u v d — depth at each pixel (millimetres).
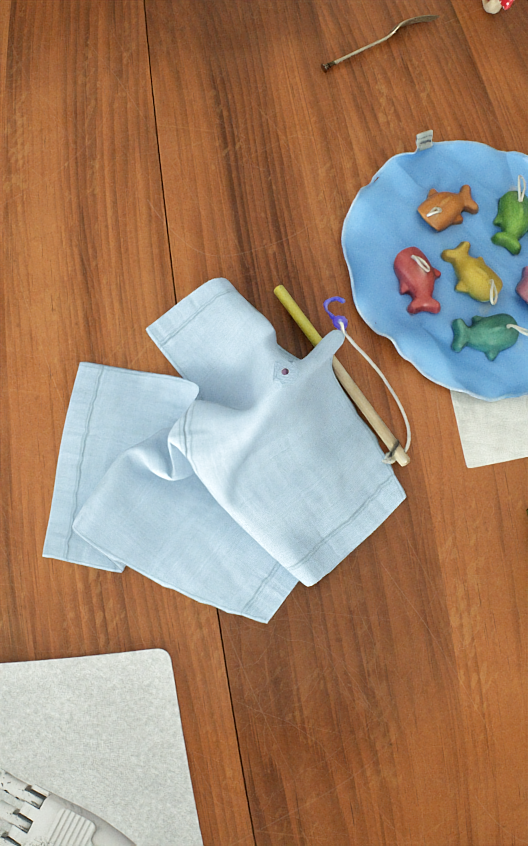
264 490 617
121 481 626
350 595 632
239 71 768
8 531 644
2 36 788
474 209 702
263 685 612
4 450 663
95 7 797
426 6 798
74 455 660
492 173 720
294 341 690
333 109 756
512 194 701
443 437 667
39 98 762
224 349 671
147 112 755
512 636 621
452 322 682
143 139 746
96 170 736
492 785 586
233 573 634
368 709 606
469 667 615
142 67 771
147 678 609
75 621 625
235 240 715
